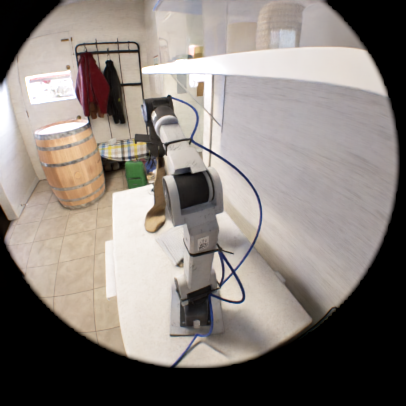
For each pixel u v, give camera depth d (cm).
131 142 275.6
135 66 251.9
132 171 233.7
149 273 58.1
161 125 38.2
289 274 62.6
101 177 220.9
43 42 193.3
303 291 56.5
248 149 75.0
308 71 10.7
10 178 186.3
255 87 64.5
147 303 49.3
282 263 65.7
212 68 21.8
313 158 48.0
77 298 116.9
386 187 31.0
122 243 68.8
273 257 70.4
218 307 47.6
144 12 225.2
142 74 260.2
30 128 228.0
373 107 31.4
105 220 192.1
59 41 201.6
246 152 76.6
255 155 71.5
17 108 211.5
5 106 186.5
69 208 206.8
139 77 260.4
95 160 205.6
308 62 10.5
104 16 209.8
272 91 57.4
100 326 101.3
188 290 38.1
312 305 52.6
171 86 188.2
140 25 231.0
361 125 34.7
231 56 17.8
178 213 27.8
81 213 200.4
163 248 66.6
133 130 289.9
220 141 96.1
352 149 37.6
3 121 181.5
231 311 47.2
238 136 80.0
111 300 118.9
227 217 81.7
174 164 29.8
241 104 74.0
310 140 47.9
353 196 38.7
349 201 39.8
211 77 89.8
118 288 53.0
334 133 41.1
